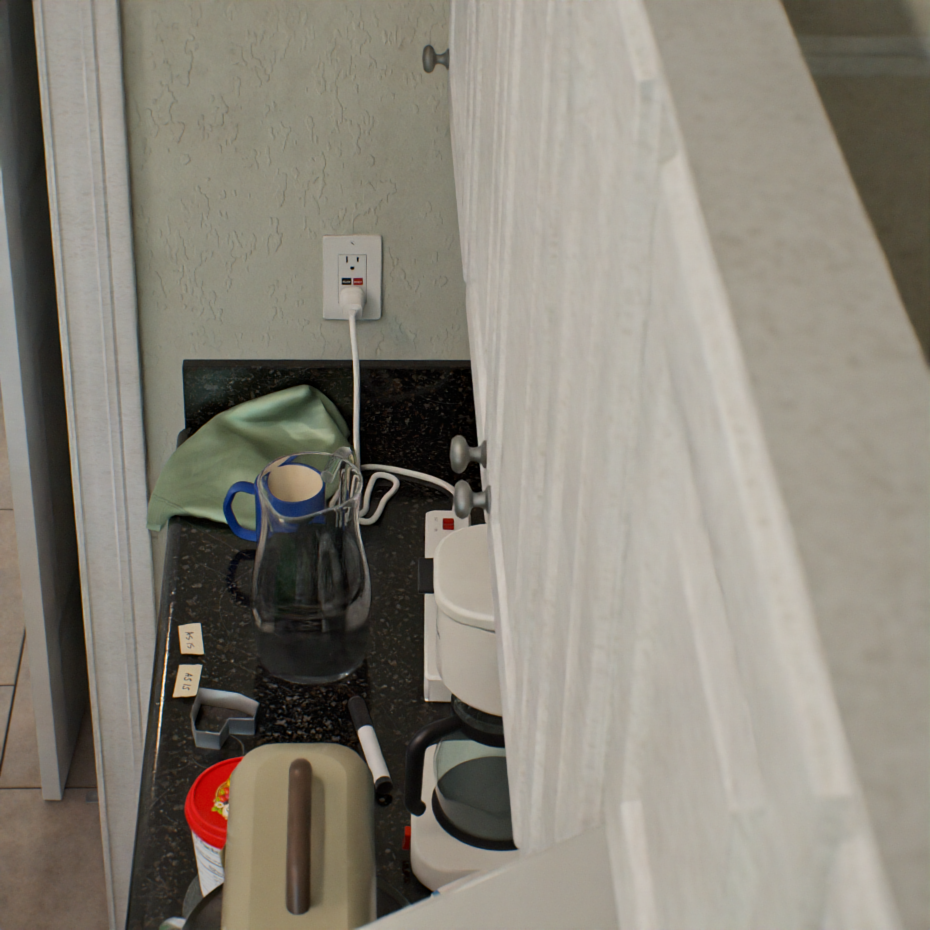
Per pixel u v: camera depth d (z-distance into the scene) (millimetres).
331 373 2746
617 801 954
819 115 683
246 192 2624
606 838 1053
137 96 2548
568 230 1160
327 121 2577
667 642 814
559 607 1216
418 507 2678
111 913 3260
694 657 751
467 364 2757
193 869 2174
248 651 2448
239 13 2498
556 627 1233
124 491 2832
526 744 1474
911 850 423
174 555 2587
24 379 3126
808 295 594
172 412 2791
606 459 994
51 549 3407
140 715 3042
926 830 428
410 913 1082
